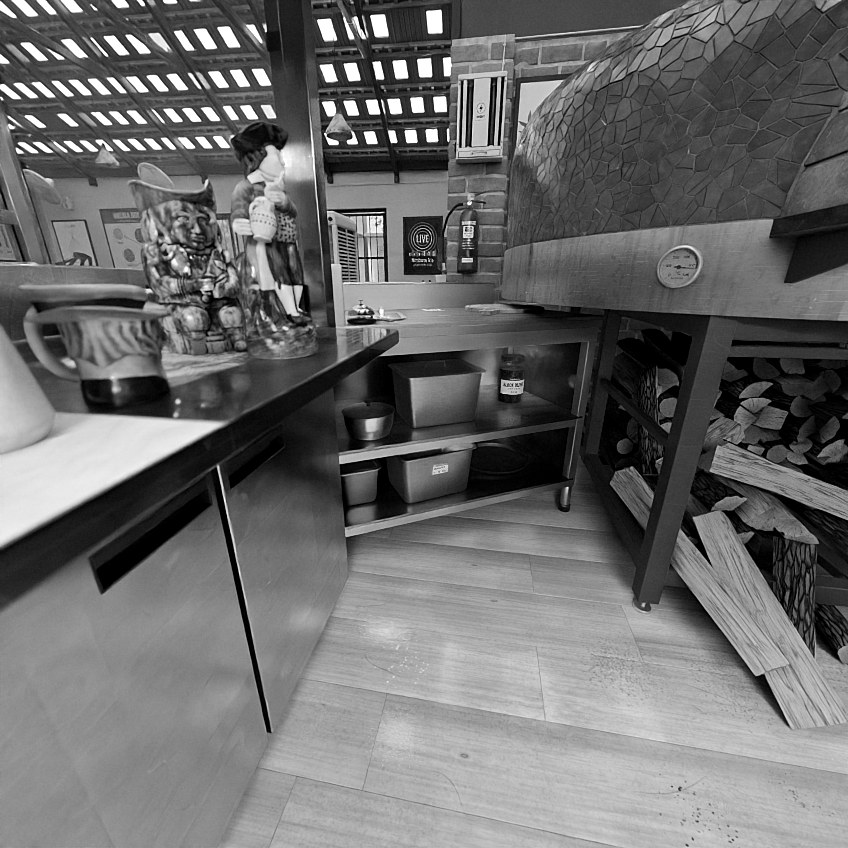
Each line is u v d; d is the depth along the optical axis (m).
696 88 0.812
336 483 1.020
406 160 5.333
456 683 0.992
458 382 1.412
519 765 0.825
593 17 2.339
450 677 1.007
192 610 0.524
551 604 1.234
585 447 1.891
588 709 0.932
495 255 2.758
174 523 0.504
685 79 0.824
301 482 0.820
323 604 0.981
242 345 0.601
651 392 1.480
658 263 0.919
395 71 4.182
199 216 0.543
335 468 1.007
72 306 0.314
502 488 1.584
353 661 1.050
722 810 0.755
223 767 0.612
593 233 1.056
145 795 0.464
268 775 0.809
